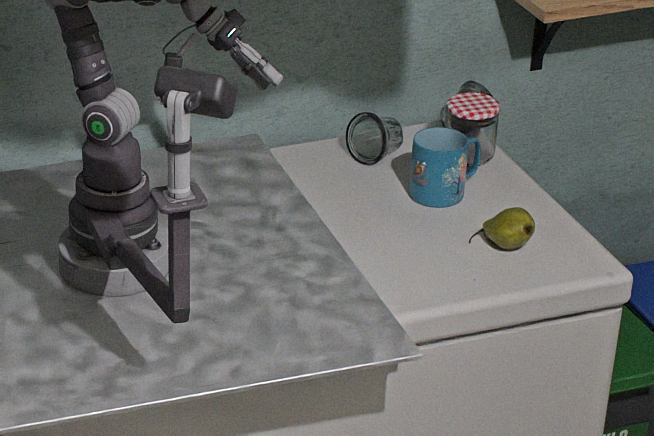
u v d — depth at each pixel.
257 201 2.763
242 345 2.418
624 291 2.562
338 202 2.768
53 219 2.741
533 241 2.641
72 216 2.535
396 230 2.686
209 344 2.423
